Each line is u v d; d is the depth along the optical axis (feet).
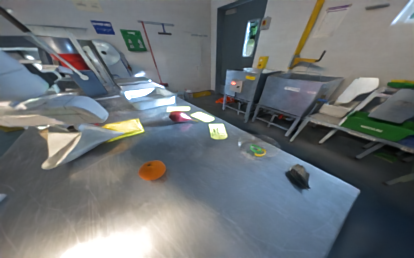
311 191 0.886
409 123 3.193
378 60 4.052
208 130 1.591
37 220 0.738
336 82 4.312
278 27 5.635
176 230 0.694
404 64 3.741
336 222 0.724
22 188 0.914
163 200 0.836
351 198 0.843
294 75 5.711
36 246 0.639
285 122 6.920
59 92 3.181
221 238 0.663
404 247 2.470
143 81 2.890
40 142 1.388
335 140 5.485
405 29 3.478
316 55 5.121
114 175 1.009
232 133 1.529
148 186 0.924
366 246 2.485
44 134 1.119
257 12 6.400
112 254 0.612
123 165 1.099
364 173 3.984
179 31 7.643
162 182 0.953
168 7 6.699
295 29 5.229
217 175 1.005
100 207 0.799
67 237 0.670
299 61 5.195
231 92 6.976
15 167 1.084
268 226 0.709
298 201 0.827
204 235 0.675
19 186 0.928
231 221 0.730
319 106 5.274
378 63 4.080
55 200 0.839
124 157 1.183
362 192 3.443
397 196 3.344
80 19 5.425
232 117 7.482
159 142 1.380
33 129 1.628
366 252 2.410
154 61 7.808
